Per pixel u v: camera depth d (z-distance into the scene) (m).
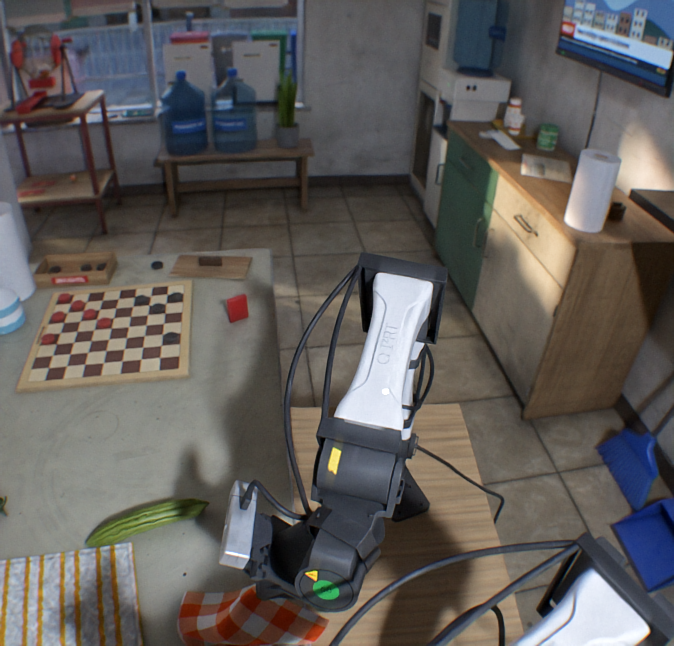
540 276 1.789
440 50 2.891
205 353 1.096
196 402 0.980
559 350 1.784
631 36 1.557
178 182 3.279
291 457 0.526
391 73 3.347
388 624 0.690
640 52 1.528
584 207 1.543
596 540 0.365
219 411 0.965
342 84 3.342
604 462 1.804
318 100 3.381
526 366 1.933
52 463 0.834
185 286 1.279
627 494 1.671
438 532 0.818
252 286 1.310
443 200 2.726
